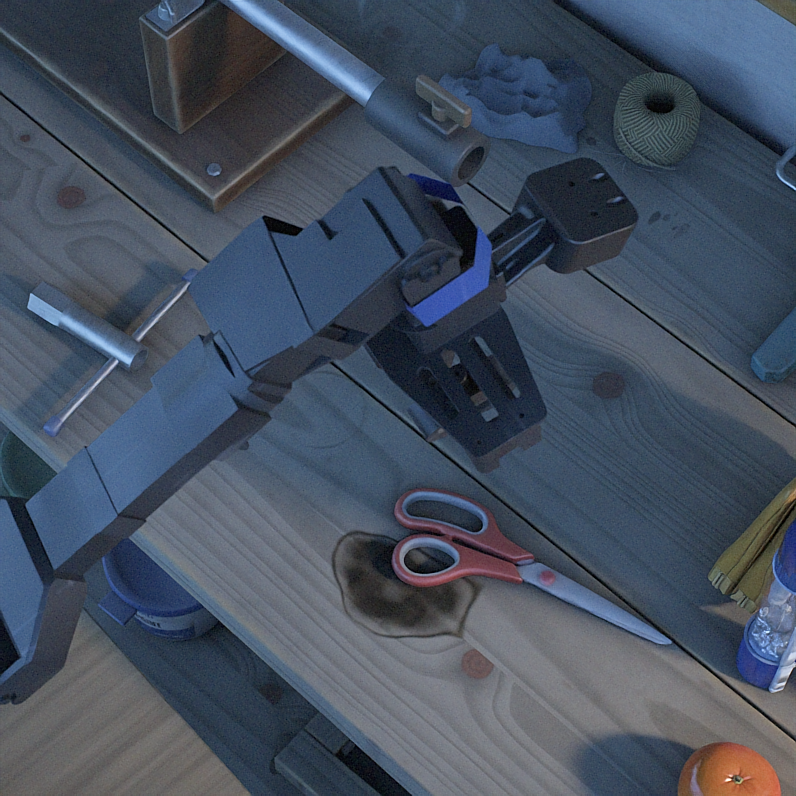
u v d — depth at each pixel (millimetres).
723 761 1194
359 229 829
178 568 1328
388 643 1295
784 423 1385
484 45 1577
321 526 1342
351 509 1349
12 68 1566
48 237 1475
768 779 1194
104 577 1874
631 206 921
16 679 908
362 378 1406
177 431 874
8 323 1433
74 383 1405
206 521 1344
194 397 869
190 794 1316
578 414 1389
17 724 1344
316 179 1504
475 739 1258
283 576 1322
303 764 1741
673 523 1342
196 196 1488
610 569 1323
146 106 1515
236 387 855
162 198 1494
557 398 1397
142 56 1543
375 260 823
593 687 1277
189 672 1821
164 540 1337
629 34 1582
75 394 1400
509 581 1313
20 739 1338
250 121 1507
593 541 1335
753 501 1351
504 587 1316
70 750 1334
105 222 1482
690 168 1508
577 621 1303
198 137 1498
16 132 1530
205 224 1481
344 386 1403
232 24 1456
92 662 1369
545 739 1258
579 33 1584
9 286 1451
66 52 1546
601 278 1453
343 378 1406
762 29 1456
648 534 1338
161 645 1836
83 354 1418
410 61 1568
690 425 1384
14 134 1529
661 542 1334
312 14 1596
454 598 1312
